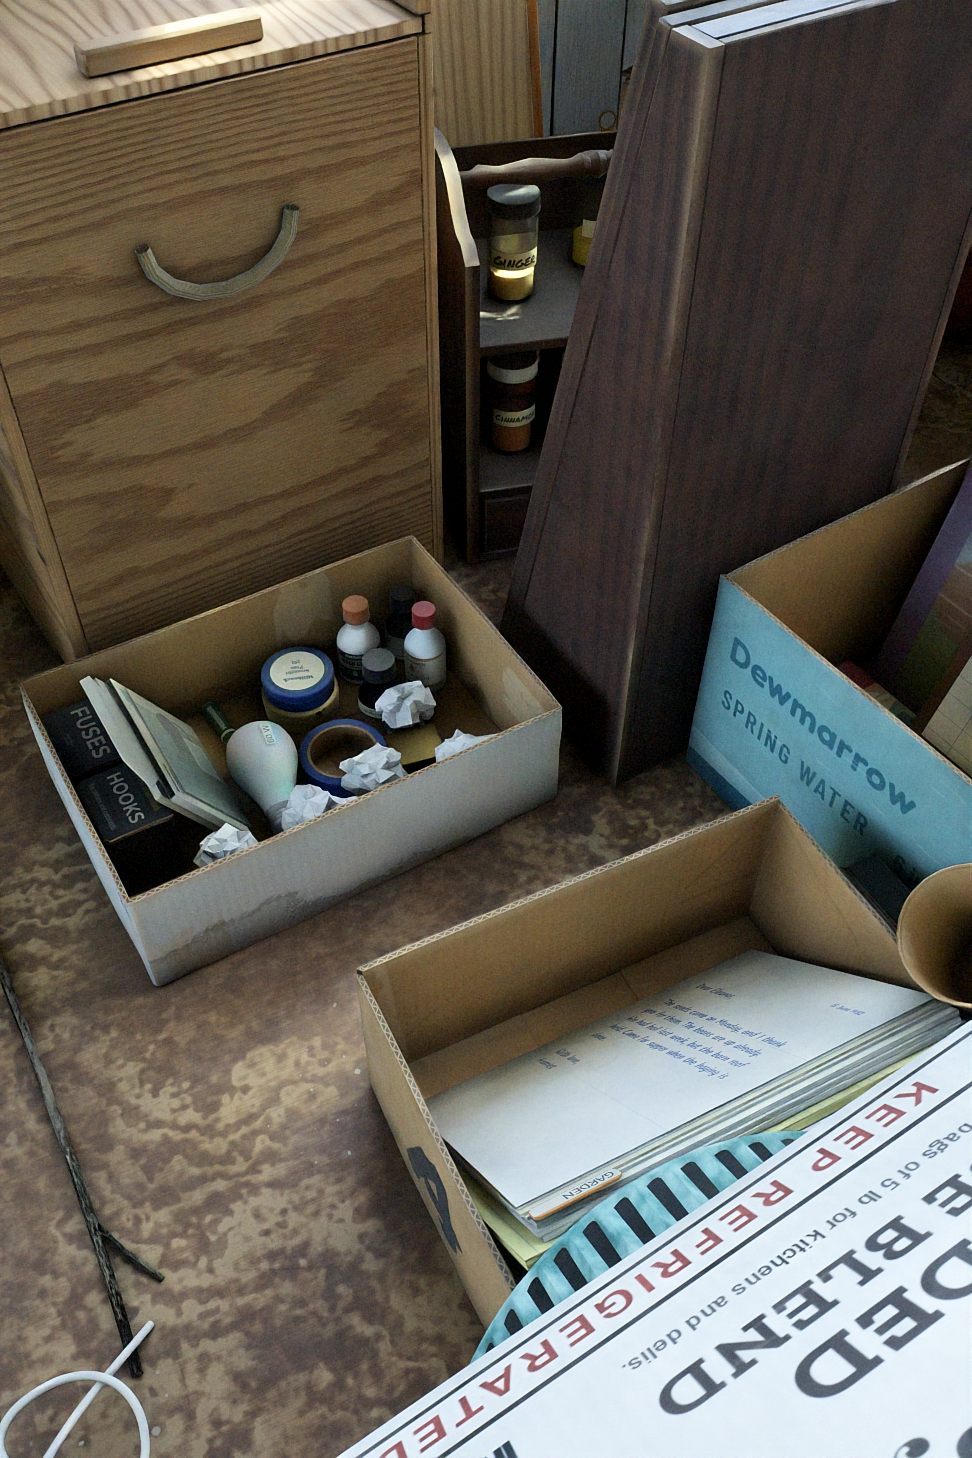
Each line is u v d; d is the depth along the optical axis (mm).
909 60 731
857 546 1031
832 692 887
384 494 1129
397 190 942
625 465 865
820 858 860
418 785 951
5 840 1034
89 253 845
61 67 805
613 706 1021
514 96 1398
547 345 1141
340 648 1122
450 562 1265
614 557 926
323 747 1090
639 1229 564
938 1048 540
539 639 1082
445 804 985
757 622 927
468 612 1074
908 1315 389
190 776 1006
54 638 1125
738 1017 837
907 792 865
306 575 1085
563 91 1511
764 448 891
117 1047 915
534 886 1011
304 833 914
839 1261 433
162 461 979
